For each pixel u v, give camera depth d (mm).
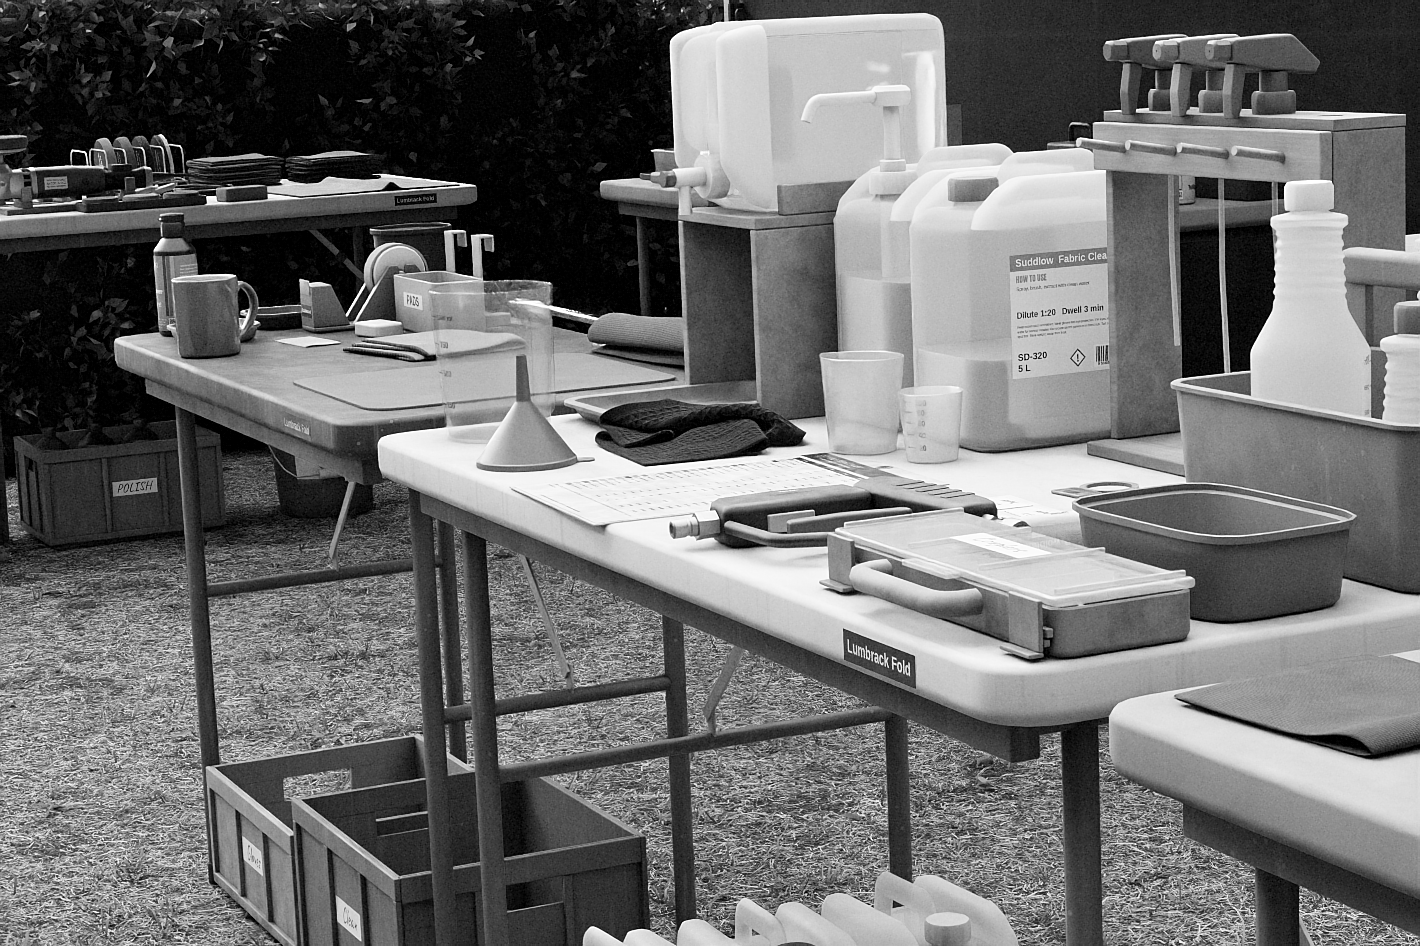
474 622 2843
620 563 2312
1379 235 2273
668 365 3303
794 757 4442
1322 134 2237
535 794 3570
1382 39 5317
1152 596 1824
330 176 6978
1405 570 1944
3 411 7441
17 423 7378
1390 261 2107
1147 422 2578
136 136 7434
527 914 3244
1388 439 1933
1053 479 2451
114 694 5053
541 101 7860
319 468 6646
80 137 7432
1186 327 5996
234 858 3802
